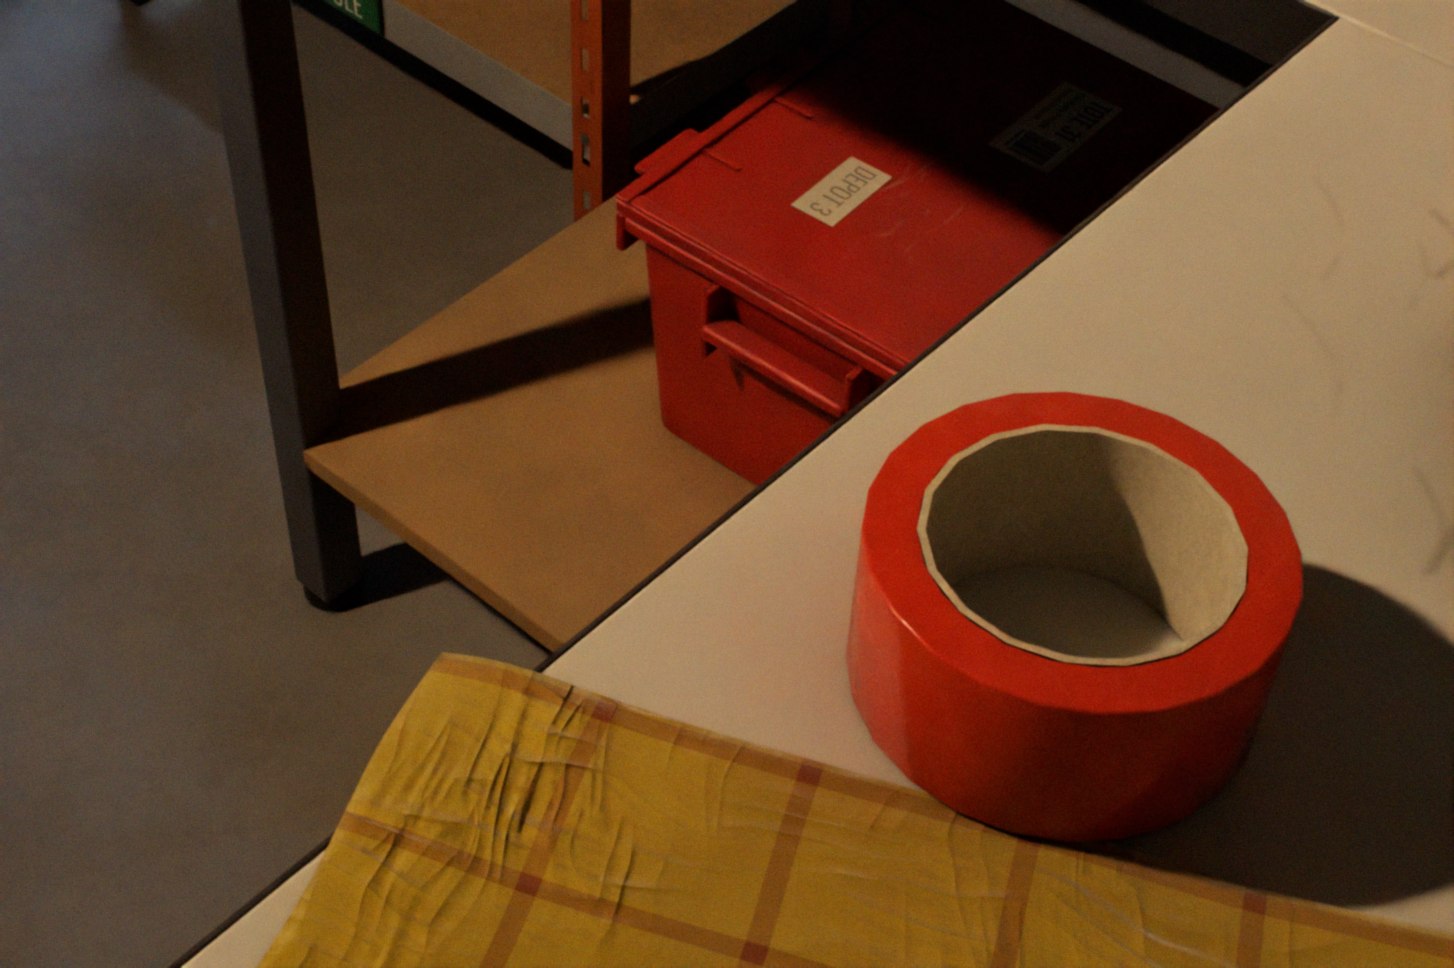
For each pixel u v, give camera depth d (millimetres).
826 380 1394
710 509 1538
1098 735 469
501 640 1691
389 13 1956
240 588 1717
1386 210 668
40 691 1638
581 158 1870
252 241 1440
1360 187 676
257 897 482
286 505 1638
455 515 1524
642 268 1717
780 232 1418
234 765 1598
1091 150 1493
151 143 2107
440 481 1546
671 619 543
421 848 491
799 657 536
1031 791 486
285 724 1626
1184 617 539
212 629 1687
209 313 1940
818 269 1394
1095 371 612
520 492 1542
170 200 2048
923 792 507
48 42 2215
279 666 1664
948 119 1511
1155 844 501
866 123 1504
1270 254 651
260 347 1520
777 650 537
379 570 1736
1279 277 644
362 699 1645
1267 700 516
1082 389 607
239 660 1667
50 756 1597
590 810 500
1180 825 505
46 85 2165
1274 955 480
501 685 524
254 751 1608
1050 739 472
